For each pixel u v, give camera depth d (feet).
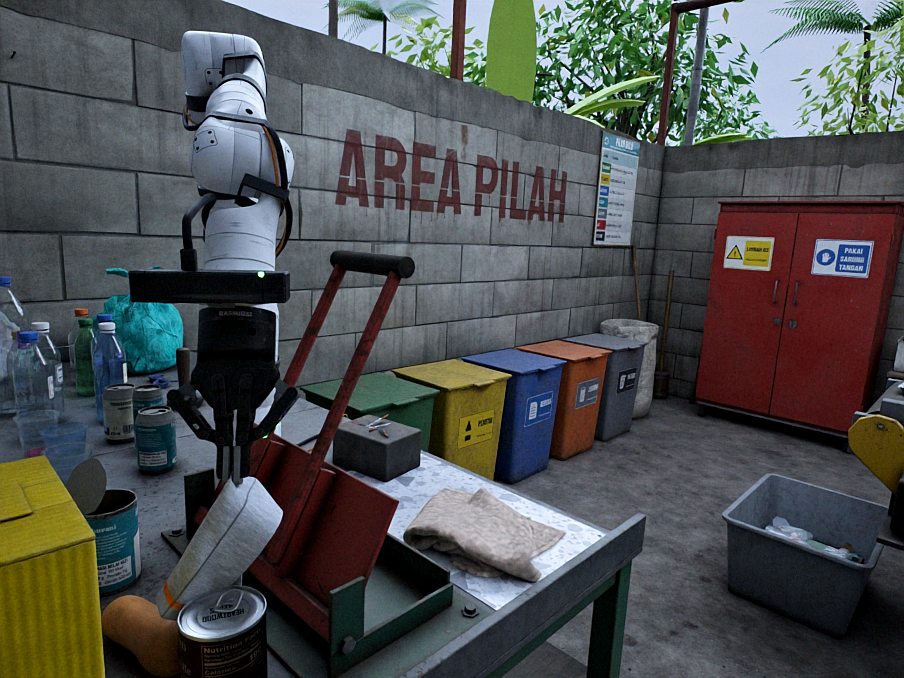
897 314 12.209
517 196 11.125
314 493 2.243
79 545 1.160
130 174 6.260
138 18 6.083
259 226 1.929
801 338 12.177
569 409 10.535
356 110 8.204
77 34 5.732
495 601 2.419
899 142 11.901
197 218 6.842
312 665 1.999
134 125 6.216
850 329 11.558
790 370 12.383
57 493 1.343
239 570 1.840
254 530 1.836
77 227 5.983
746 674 5.641
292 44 7.353
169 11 6.287
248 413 1.847
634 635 6.119
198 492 2.740
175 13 6.332
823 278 11.793
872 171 12.267
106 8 5.866
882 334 12.155
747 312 12.867
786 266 12.239
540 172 11.515
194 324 7.015
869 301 11.295
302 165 7.723
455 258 10.147
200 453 3.815
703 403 13.823
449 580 2.345
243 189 2.001
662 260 15.638
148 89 6.255
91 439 3.966
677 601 6.734
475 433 8.618
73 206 5.929
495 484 3.556
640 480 10.081
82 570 1.171
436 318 10.038
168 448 3.476
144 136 6.302
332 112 7.931
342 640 1.937
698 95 15.226
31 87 5.544
